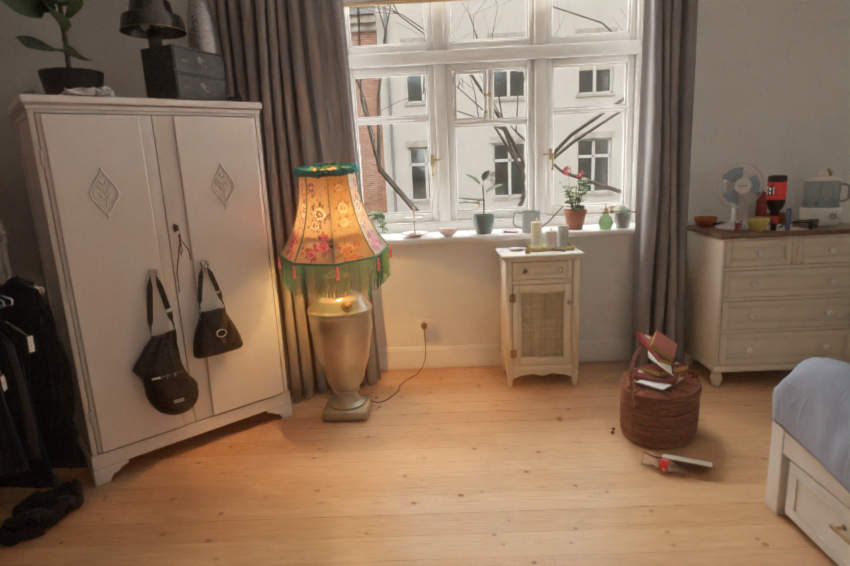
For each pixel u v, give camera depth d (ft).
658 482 6.998
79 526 6.683
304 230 8.254
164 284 7.803
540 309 9.834
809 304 9.334
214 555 6.060
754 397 9.239
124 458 7.719
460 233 11.051
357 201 8.524
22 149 7.539
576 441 8.100
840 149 10.120
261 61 9.109
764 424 8.326
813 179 9.395
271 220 9.875
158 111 7.464
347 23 10.832
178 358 7.746
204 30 8.651
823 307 9.365
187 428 8.258
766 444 7.765
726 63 9.835
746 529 6.058
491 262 10.856
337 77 9.707
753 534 5.975
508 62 10.923
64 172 6.807
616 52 10.748
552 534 6.131
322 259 8.112
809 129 10.053
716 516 6.297
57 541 6.425
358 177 10.023
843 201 9.352
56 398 6.871
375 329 10.617
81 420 7.809
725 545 5.830
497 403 9.490
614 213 10.670
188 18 8.654
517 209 11.532
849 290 9.270
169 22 7.964
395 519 6.523
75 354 7.180
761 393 9.376
